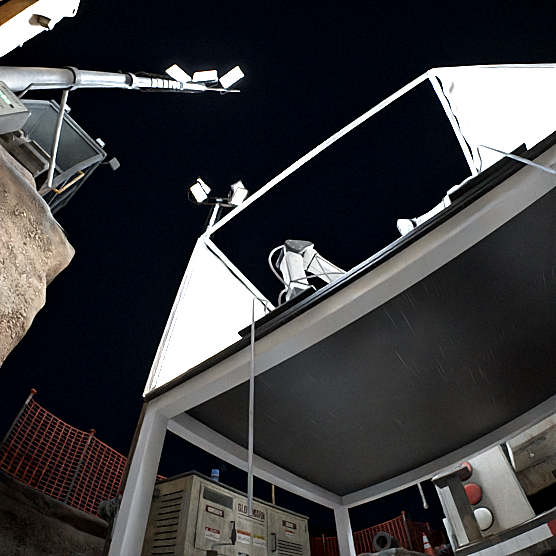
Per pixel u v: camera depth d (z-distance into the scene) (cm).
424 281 56.7
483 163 131.2
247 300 166.0
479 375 73.4
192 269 129.9
